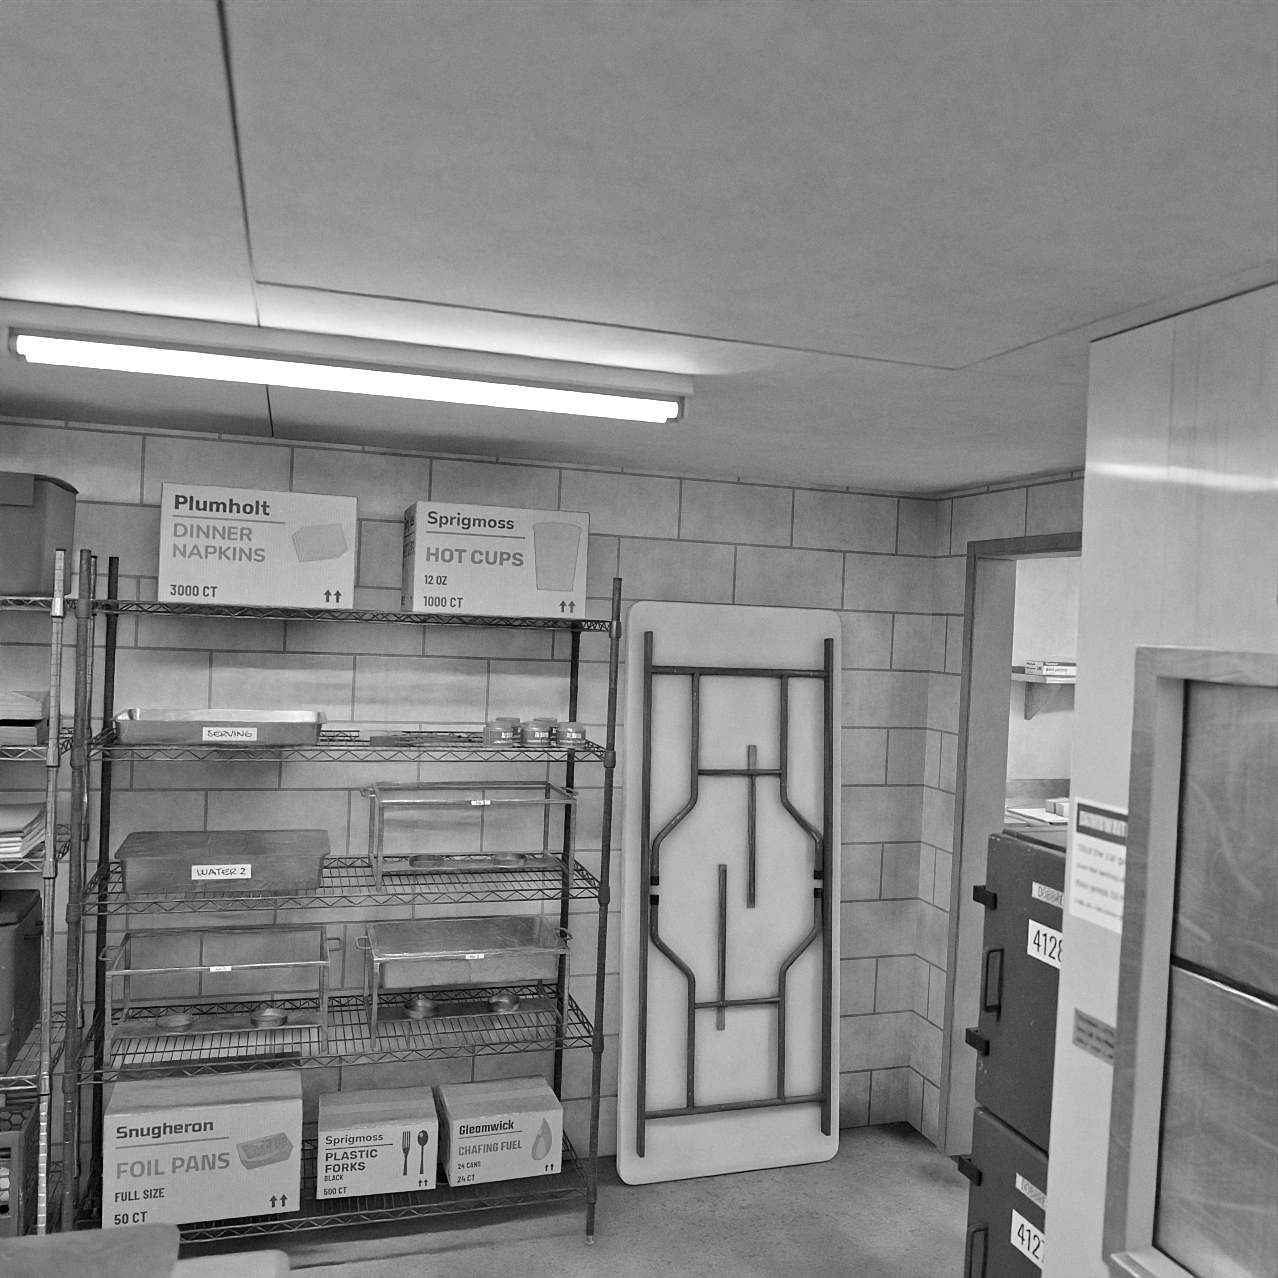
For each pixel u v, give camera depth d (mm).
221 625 3140
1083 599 1742
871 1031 3820
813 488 3698
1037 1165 2166
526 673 3415
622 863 3432
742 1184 3393
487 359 1999
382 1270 2862
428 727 3327
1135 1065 1589
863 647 3771
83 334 1810
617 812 3516
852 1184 3418
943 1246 3086
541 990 3286
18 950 2675
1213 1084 1522
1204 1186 1528
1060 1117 1742
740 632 3577
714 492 3590
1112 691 1672
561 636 3446
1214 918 1535
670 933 3438
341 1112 2995
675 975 3434
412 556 2938
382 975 2896
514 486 3389
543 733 3017
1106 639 1689
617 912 3525
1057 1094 1752
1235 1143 1481
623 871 3418
